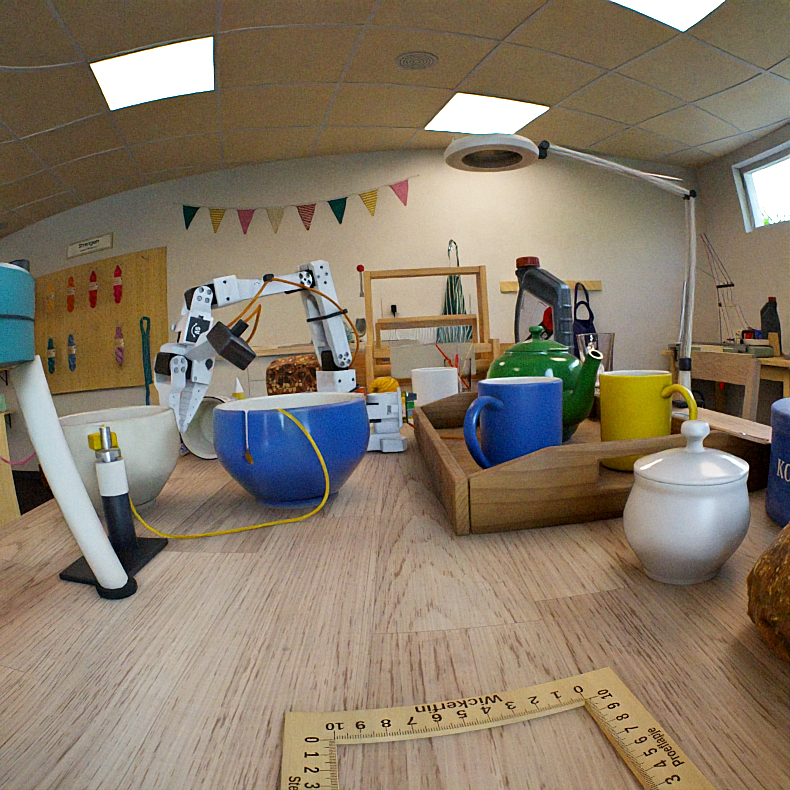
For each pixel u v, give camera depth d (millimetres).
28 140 1960
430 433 599
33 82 1479
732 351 2625
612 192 3567
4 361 198
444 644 250
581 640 237
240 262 3627
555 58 2050
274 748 168
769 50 1510
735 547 255
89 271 3588
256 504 513
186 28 1491
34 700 158
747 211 2985
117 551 366
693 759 123
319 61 2098
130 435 446
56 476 270
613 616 255
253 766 154
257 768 153
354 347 3055
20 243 3566
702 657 192
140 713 176
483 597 299
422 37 1915
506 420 475
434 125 3060
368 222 3600
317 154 3501
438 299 3664
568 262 3633
